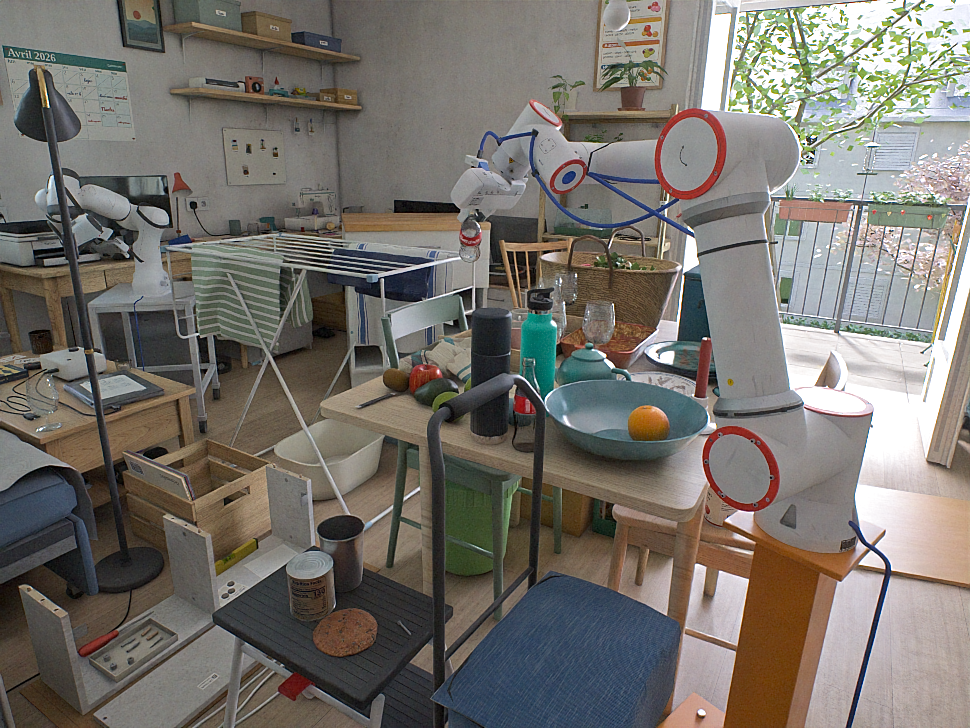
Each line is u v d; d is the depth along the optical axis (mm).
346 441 2712
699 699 1501
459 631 1723
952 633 1744
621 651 852
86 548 1712
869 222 4463
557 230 3813
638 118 3640
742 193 800
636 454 1039
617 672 818
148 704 1449
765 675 1022
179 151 3798
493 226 4363
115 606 1790
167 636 1652
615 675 813
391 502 2363
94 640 1599
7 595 1824
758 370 815
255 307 2169
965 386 2604
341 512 2290
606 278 1866
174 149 3768
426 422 1263
